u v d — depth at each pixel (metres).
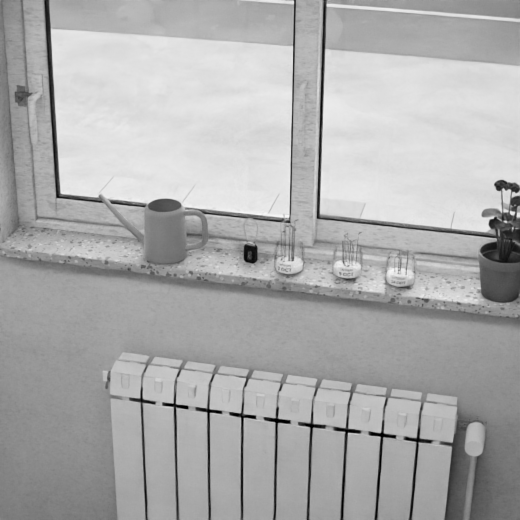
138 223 2.882
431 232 2.757
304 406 2.724
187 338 2.865
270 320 2.790
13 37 2.743
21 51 2.754
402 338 2.728
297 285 2.694
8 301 2.943
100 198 2.779
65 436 3.082
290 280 2.702
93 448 3.077
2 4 2.721
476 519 2.892
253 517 2.885
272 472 2.814
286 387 2.751
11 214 2.910
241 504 2.988
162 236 2.734
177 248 2.757
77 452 3.095
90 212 2.900
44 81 2.780
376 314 2.718
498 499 2.853
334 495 2.801
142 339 2.897
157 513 2.951
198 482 2.879
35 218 2.939
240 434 2.790
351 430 2.867
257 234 2.819
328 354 2.792
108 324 2.902
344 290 2.671
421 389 2.773
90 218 2.907
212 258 2.796
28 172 2.886
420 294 2.647
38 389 3.037
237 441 2.800
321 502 2.818
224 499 2.883
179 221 2.736
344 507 2.809
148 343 2.898
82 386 3.000
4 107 2.799
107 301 2.874
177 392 2.788
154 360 2.847
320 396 2.724
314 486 2.803
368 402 2.703
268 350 2.826
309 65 2.614
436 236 2.758
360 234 2.801
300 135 2.641
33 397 3.052
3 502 3.233
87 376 2.983
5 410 3.093
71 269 2.860
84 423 3.049
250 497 2.861
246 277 2.717
